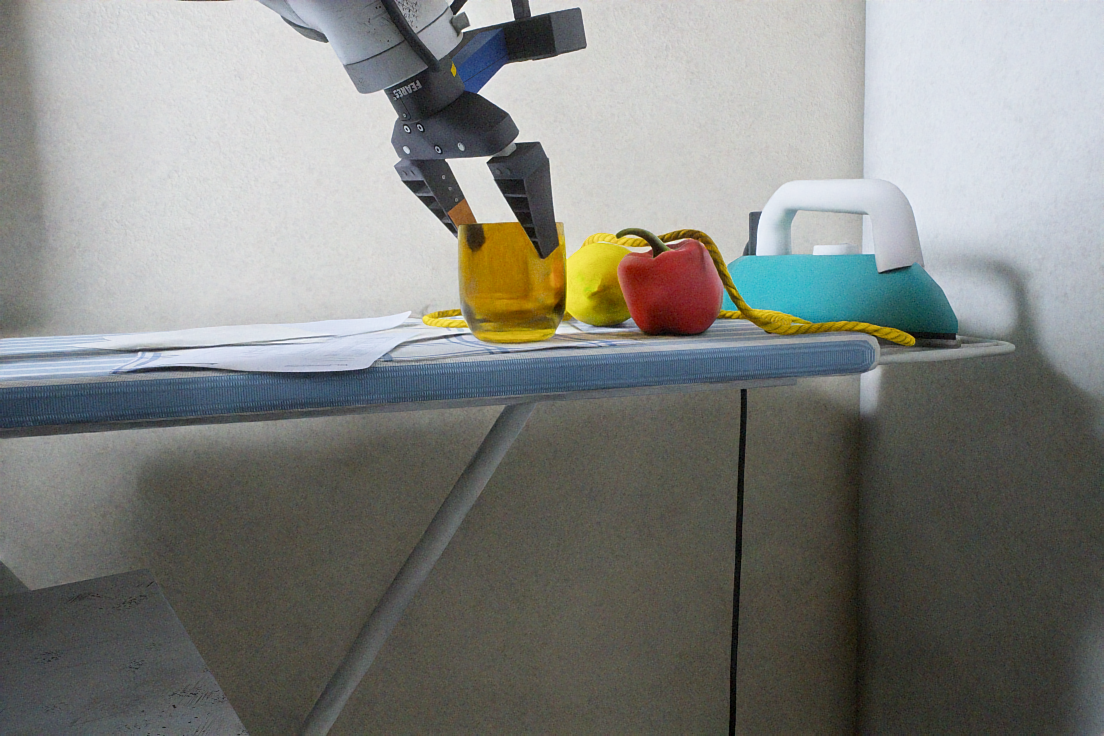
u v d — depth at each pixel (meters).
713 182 1.034
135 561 0.956
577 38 0.596
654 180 1.020
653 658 1.089
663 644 1.090
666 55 1.006
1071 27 0.752
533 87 0.981
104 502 0.943
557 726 1.075
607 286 0.743
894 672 1.063
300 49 0.929
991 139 0.853
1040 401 0.809
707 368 0.615
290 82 0.931
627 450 1.051
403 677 1.030
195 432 0.953
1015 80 0.818
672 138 1.018
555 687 1.068
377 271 0.970
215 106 0.919
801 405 1.089
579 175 1.002
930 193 0.947
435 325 0.825
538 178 0.582
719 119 1.027
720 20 1.013
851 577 1.130
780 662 1.125
